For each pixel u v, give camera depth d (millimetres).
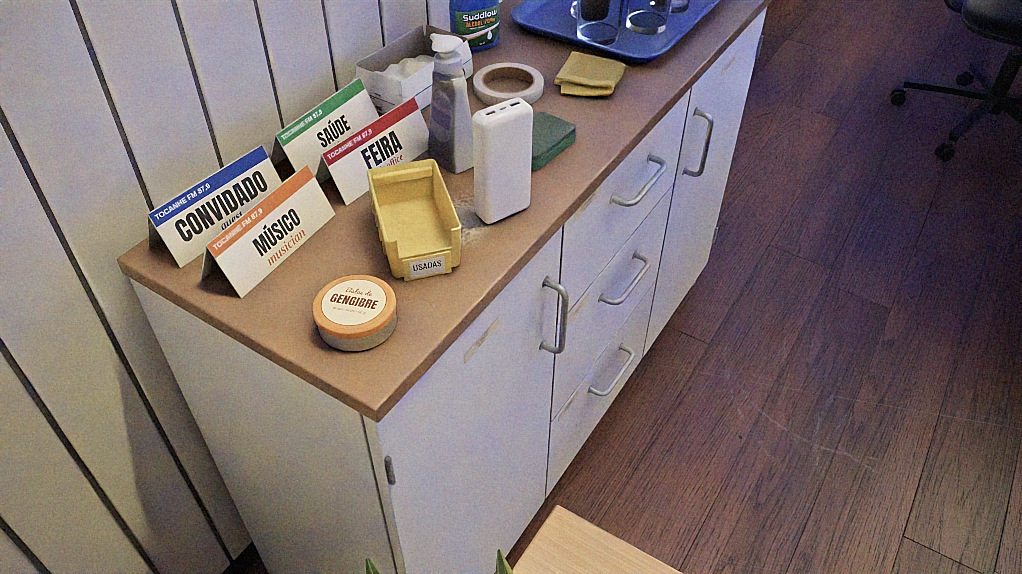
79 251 904
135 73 878
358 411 784
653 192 1336
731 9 1413
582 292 1211
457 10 1227
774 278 2090
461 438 1011
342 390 778
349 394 774
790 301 2028
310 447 935
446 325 841
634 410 1773
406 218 960
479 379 987
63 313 916
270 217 898
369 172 938
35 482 971
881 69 2932
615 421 1751
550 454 1417
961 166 2478
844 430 1734
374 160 1014
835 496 1613
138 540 1185
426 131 1074
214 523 1339
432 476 977
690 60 1270
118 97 871
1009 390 1816
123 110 883
